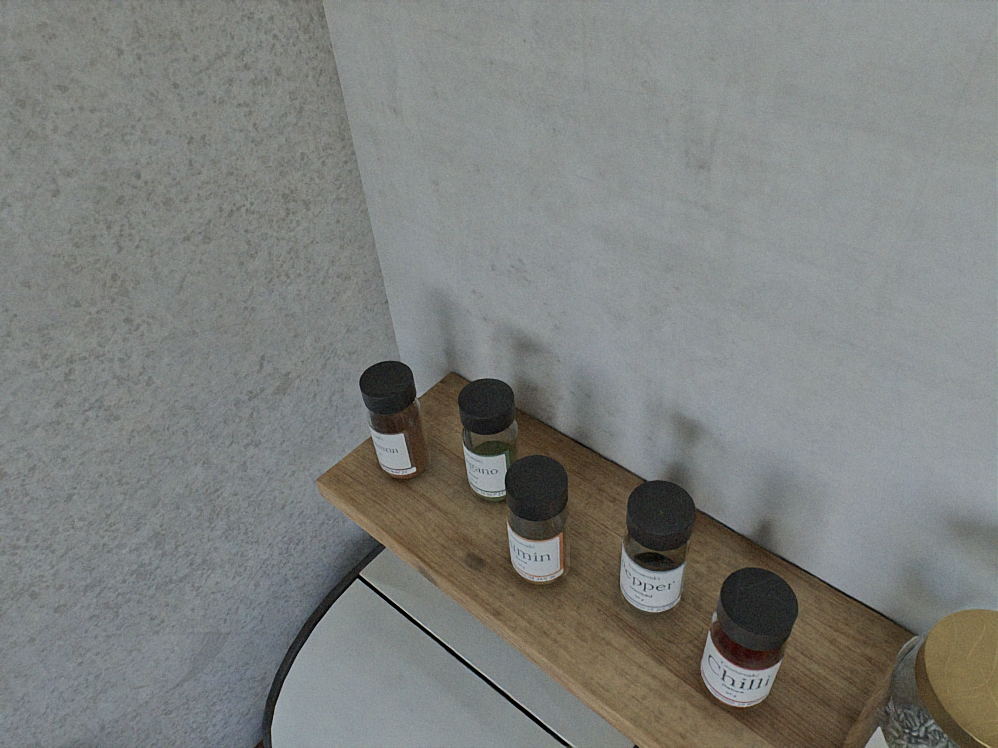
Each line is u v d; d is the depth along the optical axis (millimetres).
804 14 325
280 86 540
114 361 530
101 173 470
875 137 334
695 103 384
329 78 569
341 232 642
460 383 697
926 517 433
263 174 559
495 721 650
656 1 367
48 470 526
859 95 328
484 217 552
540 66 438
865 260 370
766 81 353
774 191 382
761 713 461
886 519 455
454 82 493
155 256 520
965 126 307
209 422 618
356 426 766
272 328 627
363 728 683
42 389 498
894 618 498
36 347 484
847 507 471
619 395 563
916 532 445
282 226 592
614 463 618
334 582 851
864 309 385
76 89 439
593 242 490
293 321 642
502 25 440
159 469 599
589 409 599
